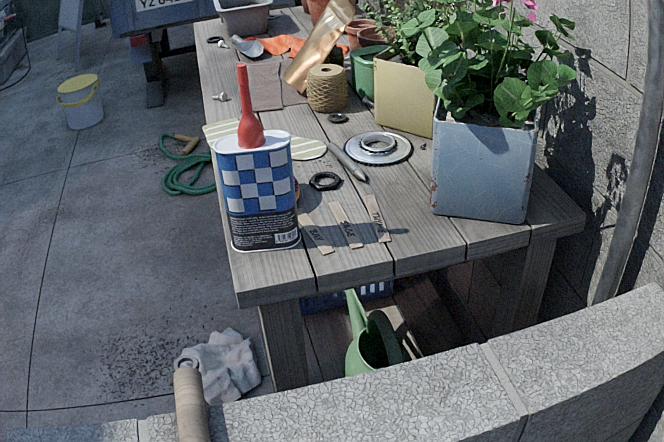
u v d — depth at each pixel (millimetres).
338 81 1124
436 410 571
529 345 631
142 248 2136
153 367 1654
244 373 1578
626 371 577
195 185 2479
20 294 1938
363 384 606
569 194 935
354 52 1194
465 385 594
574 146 889
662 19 520
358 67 1166
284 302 819
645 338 611
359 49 1206
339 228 849
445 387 594
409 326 1453
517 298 957
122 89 3510
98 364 1663
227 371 1557
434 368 617
